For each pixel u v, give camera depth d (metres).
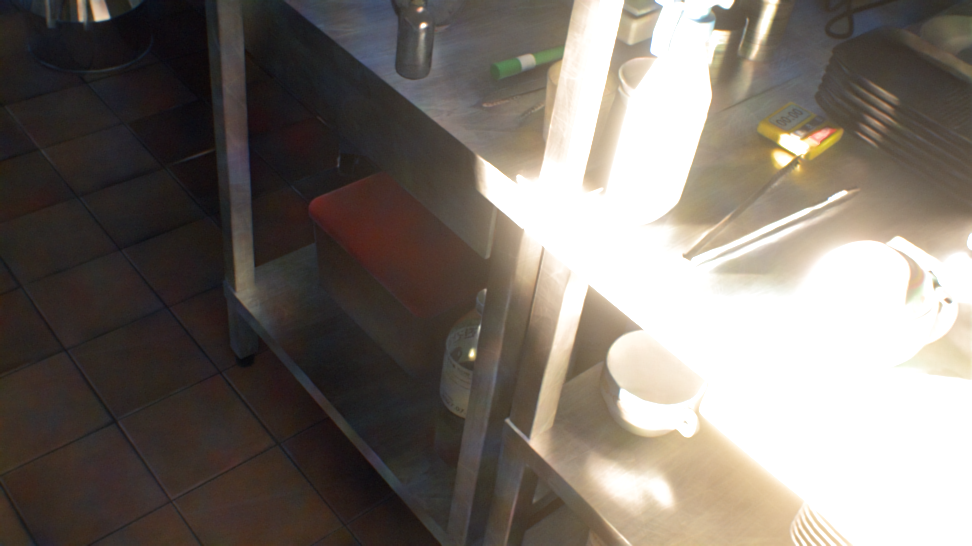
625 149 0.913
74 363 1.841
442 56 1.142
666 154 0.901
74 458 1.688
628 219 0.949
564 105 0.919
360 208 1.670
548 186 0.980
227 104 1.484
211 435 1.754
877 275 0.811
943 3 1.405
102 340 1.884
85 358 1.848
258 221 2.184
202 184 2.254
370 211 1.667
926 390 0.836
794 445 0.807
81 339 1.879
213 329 1.937
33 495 1.627
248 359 1.871
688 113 0.884
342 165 2.288
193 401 1.804
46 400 1.768
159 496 1.653
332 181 2.317
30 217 2.108
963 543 0.726
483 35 1.188
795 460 0.811
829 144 1.082
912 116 1.064
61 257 2.032
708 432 1.209
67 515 1.608
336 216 1.648
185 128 2.401
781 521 1.125
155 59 2.605
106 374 1.826
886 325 0.803
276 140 2.408
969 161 1.032
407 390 1.619
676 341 0.883
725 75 1.163
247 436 1.761
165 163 2.294
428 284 1.554
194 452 1.723
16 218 2.101
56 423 1.734
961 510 0.746
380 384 1.622
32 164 2.237
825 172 1.059
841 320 0.819
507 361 1.172
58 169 2.235
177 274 2.036
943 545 0.733
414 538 1.651
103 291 1.976
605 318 1.515
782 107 1.113
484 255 1.170
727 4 0.856
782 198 1.016
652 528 1.098
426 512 1.456
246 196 1.618
